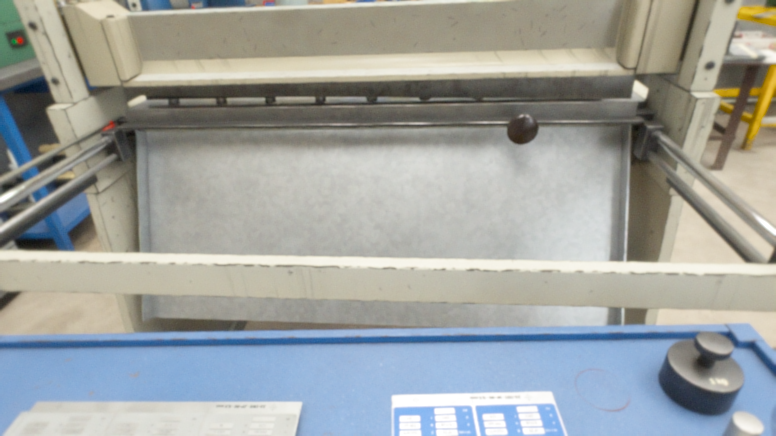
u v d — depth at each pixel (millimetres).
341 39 906
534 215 986
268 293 594
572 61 873
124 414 444
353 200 1025
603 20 846
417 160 1004
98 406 453
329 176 1027
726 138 2553
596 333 513
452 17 867
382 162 1012
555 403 450
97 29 882
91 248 2241
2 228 725
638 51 813
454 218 1004
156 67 964
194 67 955
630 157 992
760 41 2371
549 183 978
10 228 737
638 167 999
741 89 2420
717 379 423
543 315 999
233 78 913
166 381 496
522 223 990
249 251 1059
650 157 854
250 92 984
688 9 772
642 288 535
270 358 517
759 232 566
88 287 619
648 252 948
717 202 2347
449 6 858
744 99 2444
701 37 753
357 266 560
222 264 577
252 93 985
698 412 432
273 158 1037
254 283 588
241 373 501
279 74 915
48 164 2675
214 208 1060
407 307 1029
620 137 956
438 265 553
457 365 497
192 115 966
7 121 1747
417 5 862
